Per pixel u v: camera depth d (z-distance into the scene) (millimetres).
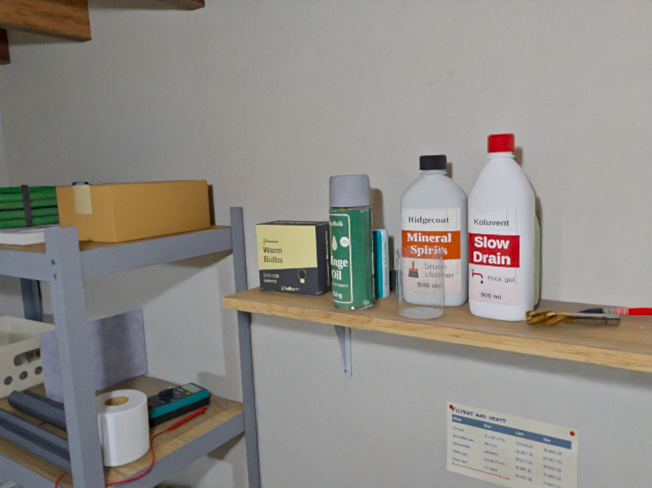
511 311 709
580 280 787
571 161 772
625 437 783
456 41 840
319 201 1027
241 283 1137
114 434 951
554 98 773
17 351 1296
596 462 810
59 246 806
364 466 1055
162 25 1198
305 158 1031
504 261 702
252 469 1191
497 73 812
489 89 822
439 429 951
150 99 1254
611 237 757
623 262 752
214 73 1131
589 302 784
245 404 1163
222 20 1099
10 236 973
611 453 796
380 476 1037
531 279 712
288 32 1013
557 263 802
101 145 1383
